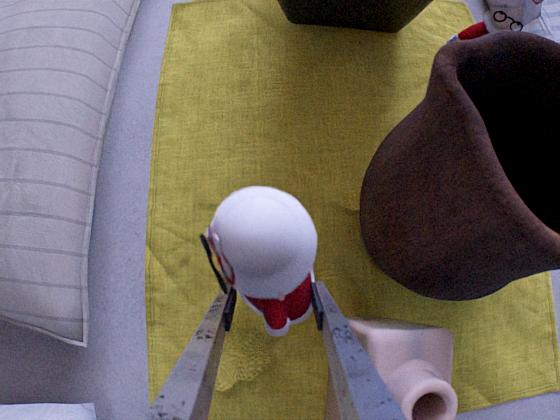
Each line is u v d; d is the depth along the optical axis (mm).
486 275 137
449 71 105
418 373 116
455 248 135
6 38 224
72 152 225
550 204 159
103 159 302
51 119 217
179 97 314
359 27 320
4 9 245
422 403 122
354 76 312
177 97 314
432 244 148
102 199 291
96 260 277
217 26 337
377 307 256
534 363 233
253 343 251
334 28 330
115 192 293
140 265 274
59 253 208
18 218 200
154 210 285
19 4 242
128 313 264
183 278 269
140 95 319
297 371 246
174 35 337
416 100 303
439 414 106
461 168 109
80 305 216
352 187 282
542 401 225
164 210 285
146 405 243
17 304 201
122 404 243
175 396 82
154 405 77
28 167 205
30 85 215
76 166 228
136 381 249
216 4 347
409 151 148
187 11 347
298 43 326
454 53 108
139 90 321
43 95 217
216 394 244
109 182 295
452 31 327
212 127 304
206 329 120
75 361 254
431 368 124
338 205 279
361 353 103
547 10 329
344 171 287
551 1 331
